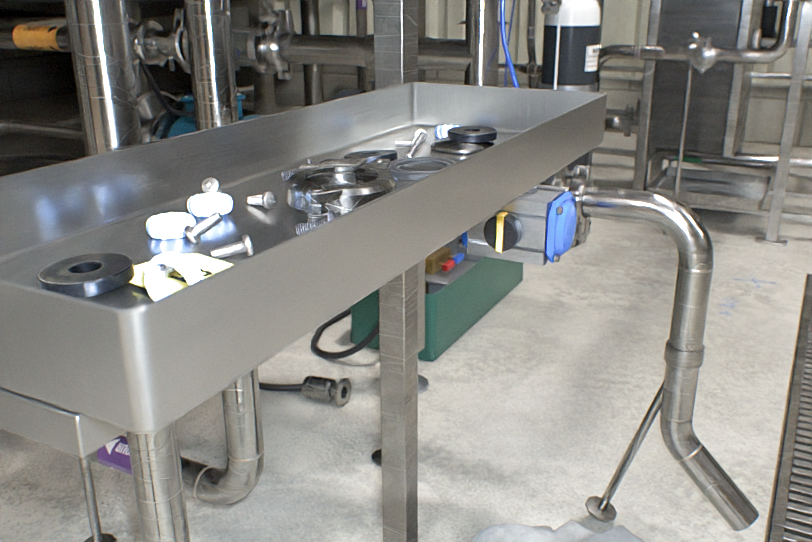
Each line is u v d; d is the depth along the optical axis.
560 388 1.413
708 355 1.535
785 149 2.101
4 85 4.789
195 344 0.237
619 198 0.899
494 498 1.113
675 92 2.263
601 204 0.908
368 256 0.323
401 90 0.686
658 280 1.920
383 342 0.798
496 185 0.440
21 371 0.246
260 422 0.816
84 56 0.513
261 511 1.088
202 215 0.429
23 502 1.108
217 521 1.068
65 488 1.139
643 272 1.973
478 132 0.603
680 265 0.893
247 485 0.831
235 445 0.809
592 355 1.537
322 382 1.355
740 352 1.547
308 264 0.285
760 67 3.562
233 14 4.811
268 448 1.234
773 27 2.403
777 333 1.629
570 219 0.820
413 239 0.358
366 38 0.988
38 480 1.157
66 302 0.224
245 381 0.786
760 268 1.997
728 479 0.956
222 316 0.247
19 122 2.058
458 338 1.601
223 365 0.251
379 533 1.043
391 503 0.861
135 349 0.219
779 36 1.980
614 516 1.047
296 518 1.073
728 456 1.209
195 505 1.101
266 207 0.448
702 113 2.242
